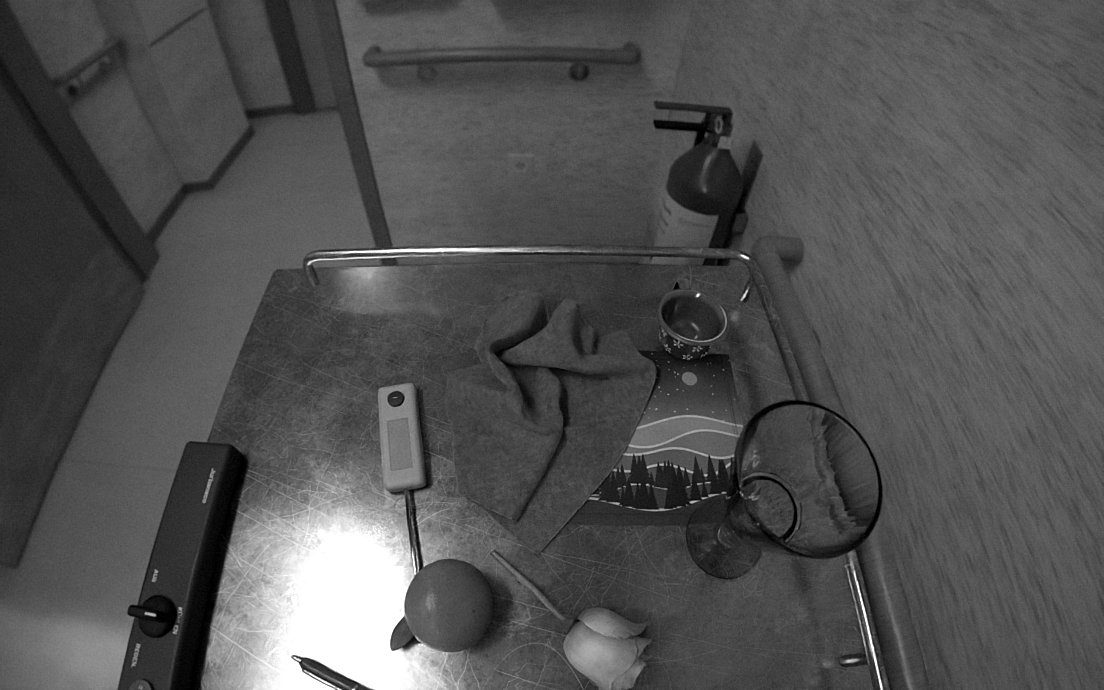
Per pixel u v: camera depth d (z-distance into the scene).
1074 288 0.275
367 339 0.498
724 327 0.472
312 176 2.308
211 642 0.303
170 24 1.702
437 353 0.492
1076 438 0.271
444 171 1.517
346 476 0.405
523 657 0.325
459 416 0.440
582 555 0.376
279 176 2.313
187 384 1.517
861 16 0.498
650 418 0.456
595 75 1.285
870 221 0.541
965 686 0.342
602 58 1.162
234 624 0.315
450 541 0.377
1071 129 0.261
